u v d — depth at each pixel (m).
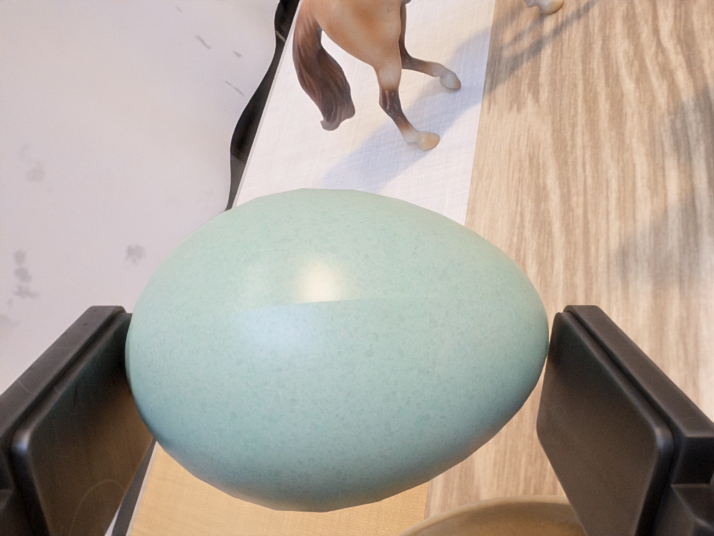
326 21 0.267
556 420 0.101
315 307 0.074
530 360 0.091
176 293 0.080
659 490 0.070
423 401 0.077
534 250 0.261
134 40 0.453
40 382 0.075
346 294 0.075
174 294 0.081
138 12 0.450
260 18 0.555
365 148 0.384
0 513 0.064
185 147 0.461
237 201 0.468
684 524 0.066
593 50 0.289
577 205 0.257
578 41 0.298
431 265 0.082
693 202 0.223
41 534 0.071
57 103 0.374
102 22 0.433
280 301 0.074
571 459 0.094
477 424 0.085
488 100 0.324
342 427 0.074
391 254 0.080
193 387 0.076
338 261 0.077
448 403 0.079
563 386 0.098
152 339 0.081
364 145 0.386
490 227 0.284
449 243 0.087
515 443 0.228
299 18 0.280
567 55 0.299
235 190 1.220
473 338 0.081
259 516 0.303
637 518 0.073
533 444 0.223
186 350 0.077
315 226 0.081
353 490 0.082
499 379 0.085
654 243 0.226
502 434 0.233
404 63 0.317
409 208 0.092
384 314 0.076
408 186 0.339
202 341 0.076
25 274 0.360
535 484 0.216
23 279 0.359
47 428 0.071
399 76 0.295
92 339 0.088
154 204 0.426
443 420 0.080
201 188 0.459
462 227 0.096
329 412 0.073
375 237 0.081
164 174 0.433
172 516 0.350
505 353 0.085
